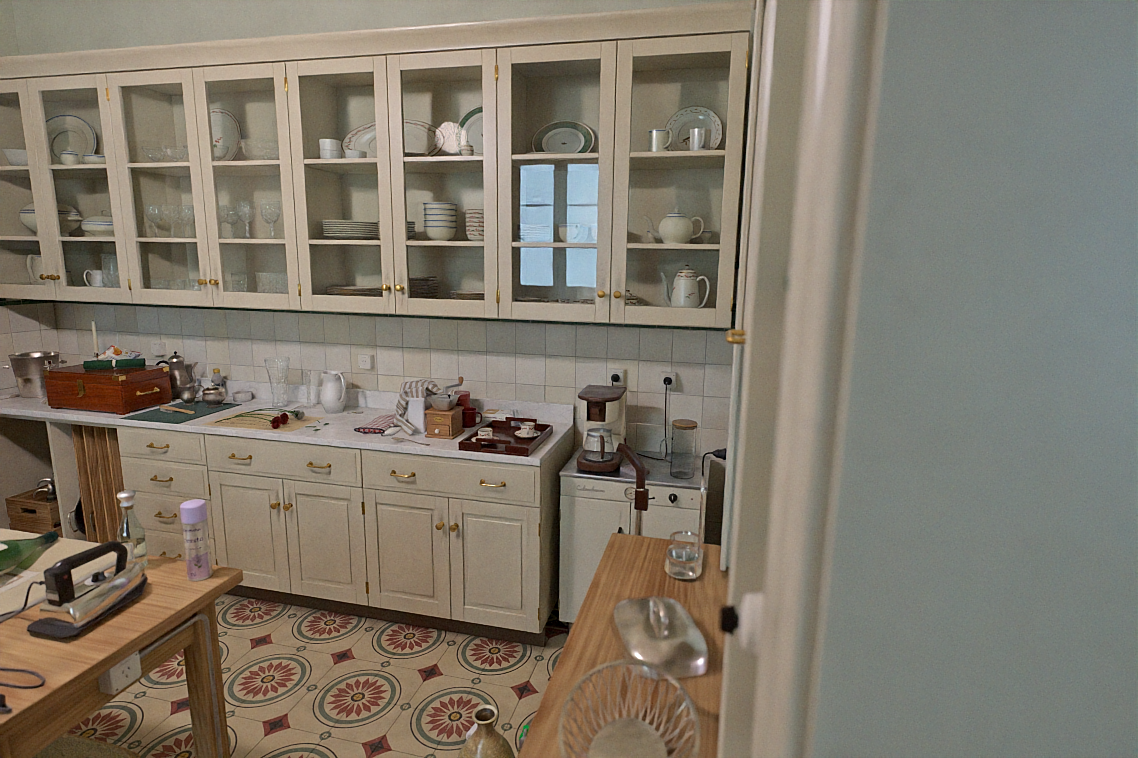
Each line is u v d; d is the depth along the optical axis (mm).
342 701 2336
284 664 2540
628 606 1297
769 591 493
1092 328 346
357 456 2645
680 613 1273
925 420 375
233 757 2069
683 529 2501
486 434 2557
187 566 1601
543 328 2938
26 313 3478
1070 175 336
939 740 408
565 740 993
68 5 3245
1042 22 327
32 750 1232
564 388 2966
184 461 2872
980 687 395
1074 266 343
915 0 339
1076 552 368
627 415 2916
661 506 2510
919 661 402
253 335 3328
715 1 2526
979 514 377
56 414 2990
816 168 421
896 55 345
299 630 2770
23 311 3462
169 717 2241
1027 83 333
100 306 3537
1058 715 387
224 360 3401
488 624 2639
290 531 2799
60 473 3125
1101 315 344
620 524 2563
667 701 1084
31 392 3265
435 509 2611
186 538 1584
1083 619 374
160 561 1704
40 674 1237
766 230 645
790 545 455
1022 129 337
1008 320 355
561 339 2926
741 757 758
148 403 3093
